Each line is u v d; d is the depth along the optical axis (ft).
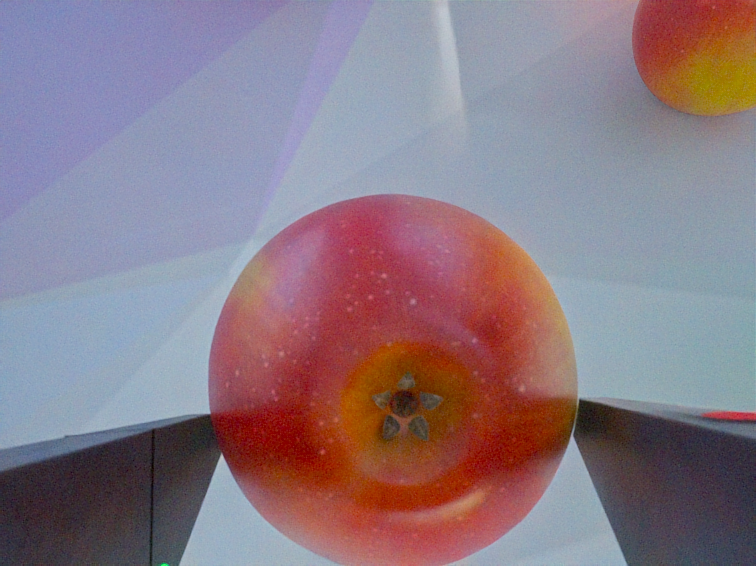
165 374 0.724
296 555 0.617
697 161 0.805
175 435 0.300
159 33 1.022
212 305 0.764
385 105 0.902
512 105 0.880
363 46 0.966
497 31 0.956
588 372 0.682
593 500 0.618
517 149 0.841
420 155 0.851
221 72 0.965
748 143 0.812
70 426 0.704
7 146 0.926
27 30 1.053
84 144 0.915
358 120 0.892
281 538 0.626
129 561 0.247
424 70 0.929
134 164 0.888
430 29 0.971
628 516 0.271
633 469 0.261
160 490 0.280
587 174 0.811
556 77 0.899
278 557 0.617
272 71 0.956
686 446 0.208
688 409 0.251
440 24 0.975
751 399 0.653
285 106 0.918
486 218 0.791
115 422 0.701
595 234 0.766
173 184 0.864
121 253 0.814
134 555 0.252
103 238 0.828
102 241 0.826
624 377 0.675
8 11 1.082
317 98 0.920
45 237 0.837
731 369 0.670
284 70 0.955
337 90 0.925
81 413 0.710
